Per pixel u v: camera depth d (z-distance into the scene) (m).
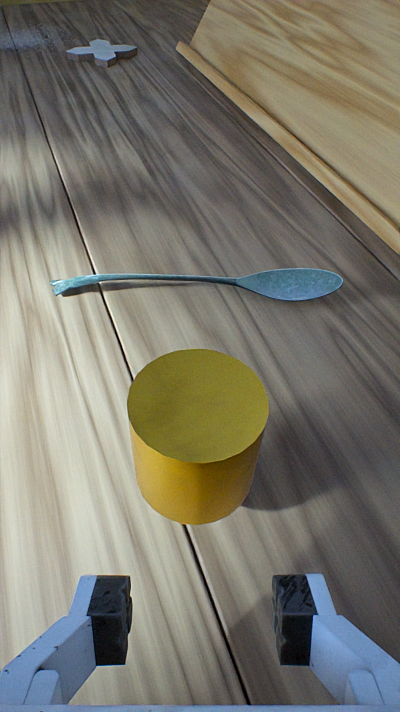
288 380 0.287
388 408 0.274
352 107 0.420
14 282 0.344
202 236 0.387
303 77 0.476
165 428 0.170
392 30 0.397
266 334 0.313
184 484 0.173
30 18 0.831
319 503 0.234
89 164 0.467
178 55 0.703
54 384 0.281
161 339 0.308
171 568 0.212
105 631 0.129
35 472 0.243
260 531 0.224
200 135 0.517
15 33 0.767
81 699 0.179
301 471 0.246
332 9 0.456
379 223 0.363
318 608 0.128
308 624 0.127
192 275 0.353
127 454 0.251
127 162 0.471
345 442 0.258
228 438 0.168
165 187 0.439
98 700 0.179
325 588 0.135
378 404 0.276
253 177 0.455
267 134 0.522
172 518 0.198
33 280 0.346
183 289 0.342
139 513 0.229
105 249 0.373
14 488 0.237
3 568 0.211
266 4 0.541
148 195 0.429
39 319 0.318
